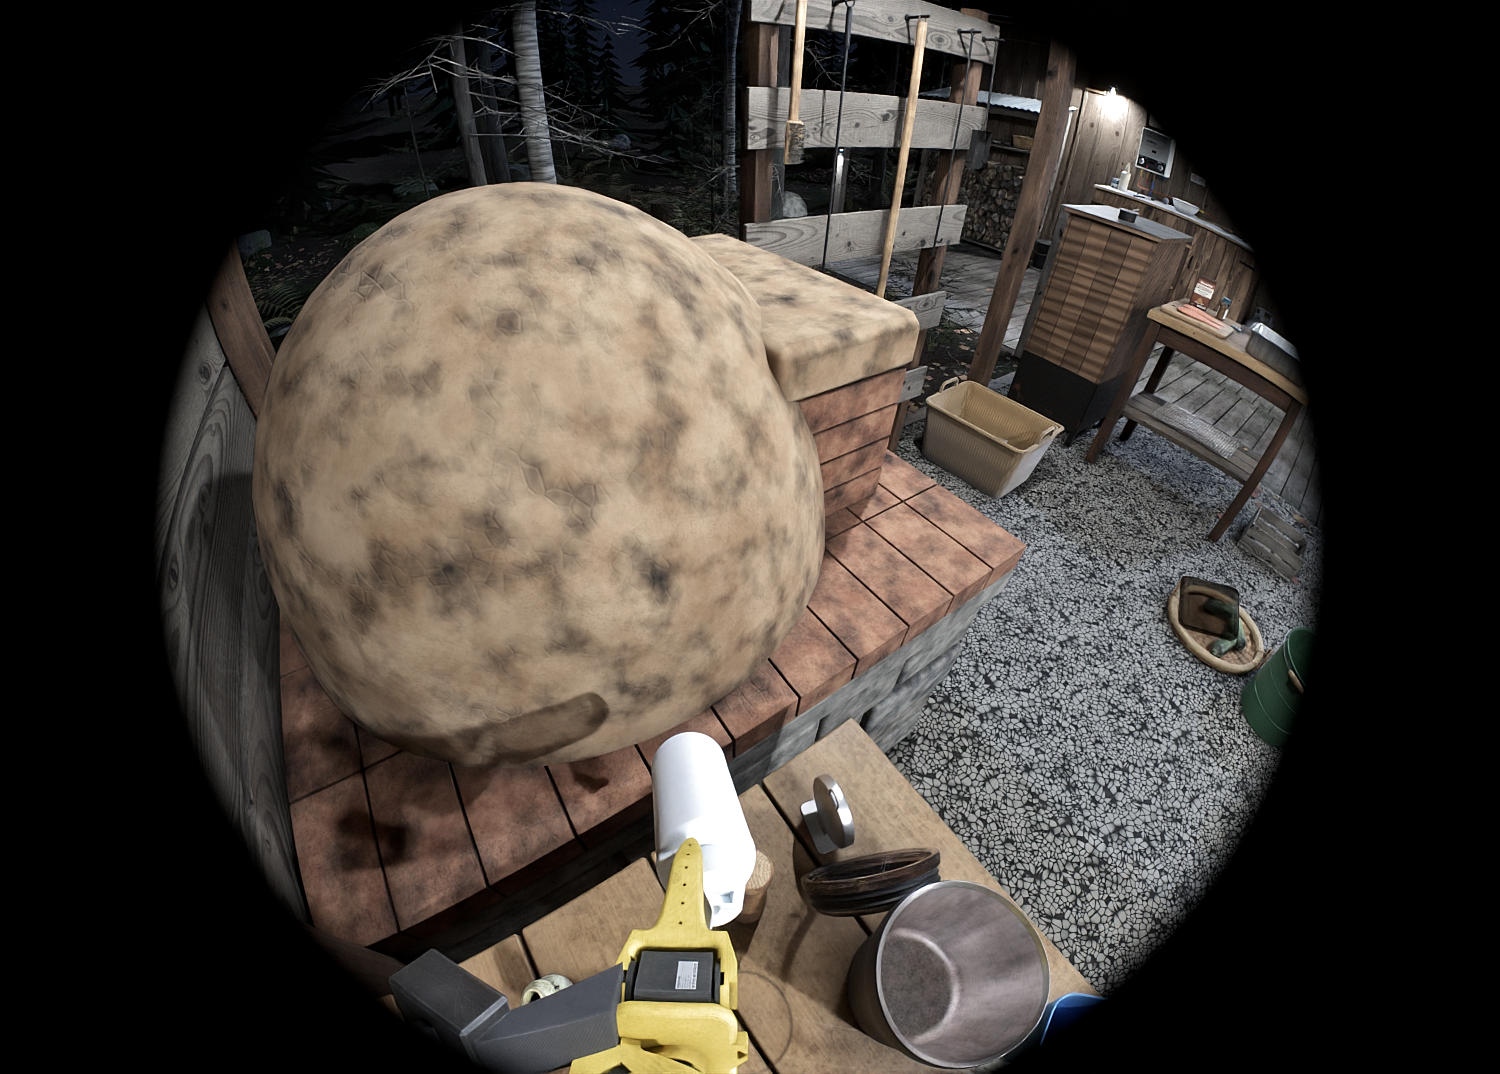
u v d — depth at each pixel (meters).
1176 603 1.736
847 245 1.534
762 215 1.340
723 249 0.997
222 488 0.733
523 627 0.513
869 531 0.943
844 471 0.909
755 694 0.701
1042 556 1.959
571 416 0.490
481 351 0.471
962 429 2.160
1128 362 2.368
